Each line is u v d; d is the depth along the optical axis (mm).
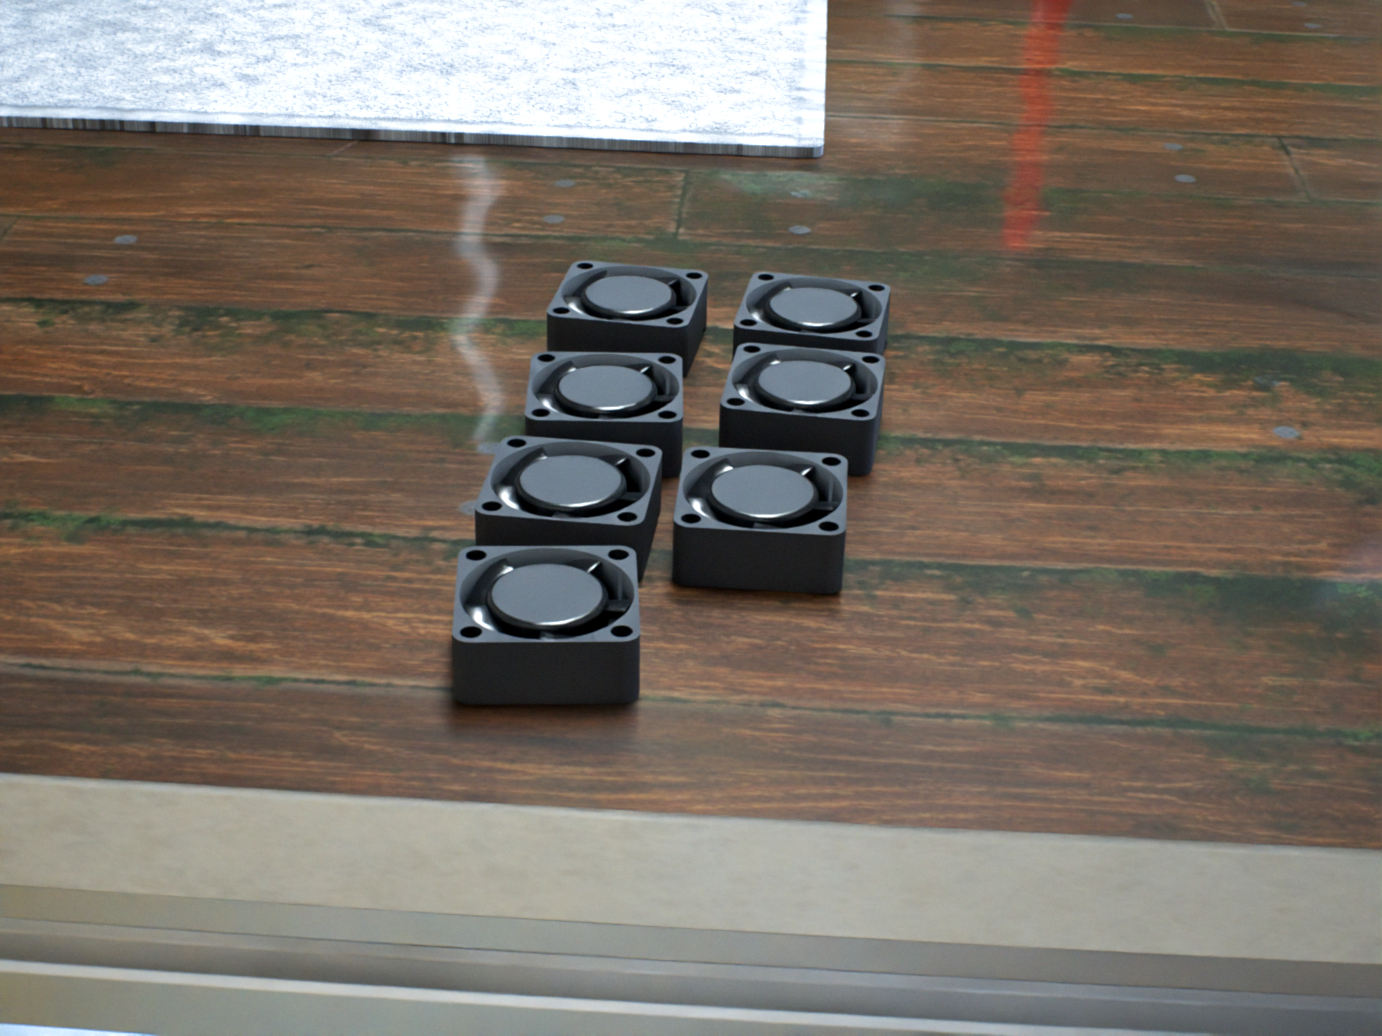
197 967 418
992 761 392
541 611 406
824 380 493
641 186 629
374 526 459
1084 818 378
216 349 530
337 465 481
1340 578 450
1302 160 663
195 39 727
